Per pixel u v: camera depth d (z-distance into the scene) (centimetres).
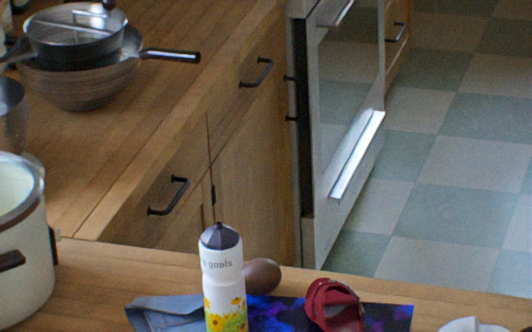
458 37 546.0
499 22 555.5
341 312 241.4
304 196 398.2
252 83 343.4
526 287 408.4
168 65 324.9
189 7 351.0
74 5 313.6
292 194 395.5
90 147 294.9
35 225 239.6
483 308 242.5
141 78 320.1
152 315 241.5
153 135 298.0
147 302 243.9
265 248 379.9
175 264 257.7
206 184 329.4
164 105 308.8
